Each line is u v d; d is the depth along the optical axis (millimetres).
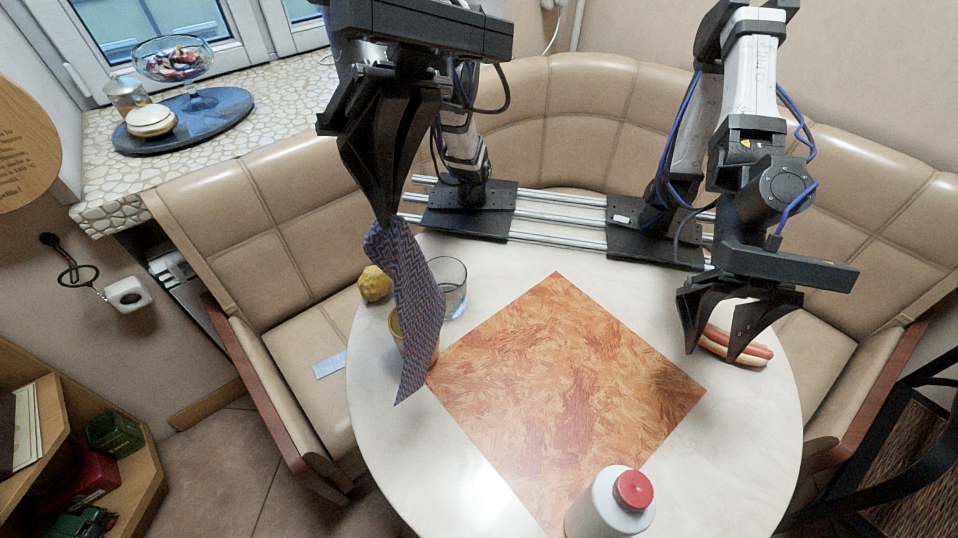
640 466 605
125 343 1051
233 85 1140
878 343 1011
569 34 1447
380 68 287
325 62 1242
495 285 823
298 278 1083
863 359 1002
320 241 1064
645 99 1247
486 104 1188
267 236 969
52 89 923
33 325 890
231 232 905
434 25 256
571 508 526
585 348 732
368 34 237
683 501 576
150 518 1179
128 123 887
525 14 1266
